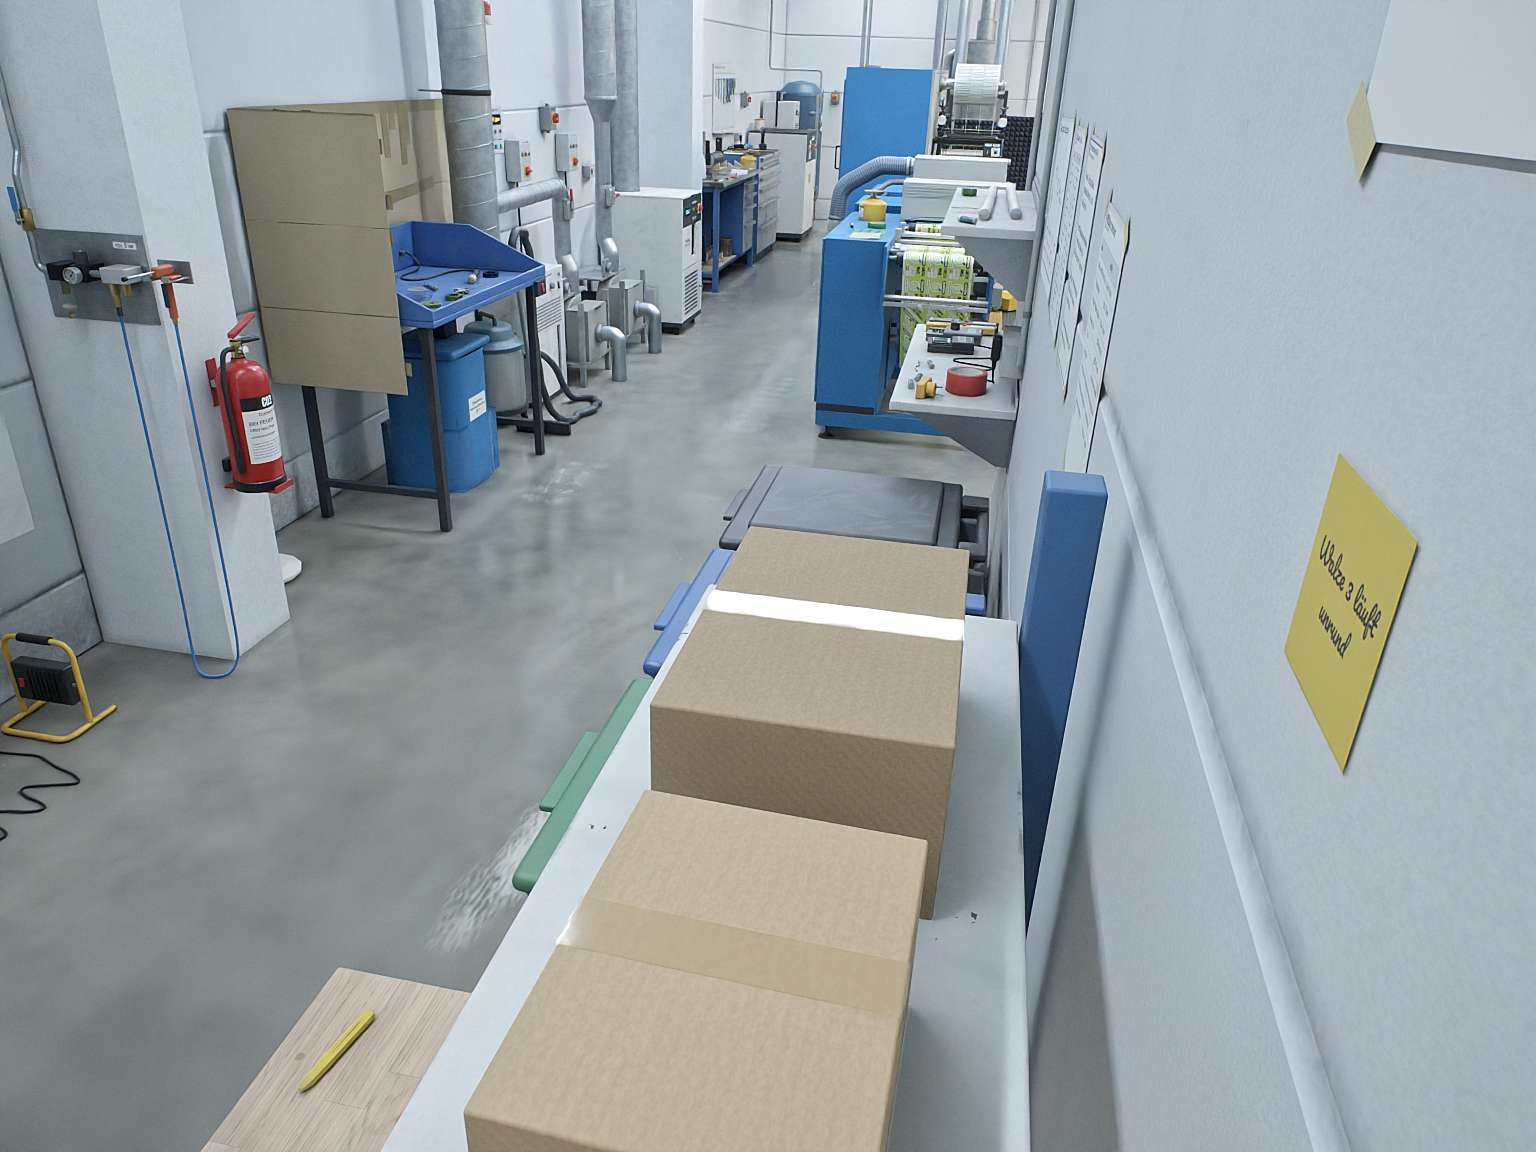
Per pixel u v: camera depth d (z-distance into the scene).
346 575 3.987
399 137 4.839
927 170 6.062
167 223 2.916
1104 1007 0.637
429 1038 1.040
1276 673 0.391
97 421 3.132
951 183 5.630
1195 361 0.596
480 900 2.471
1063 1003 0.793
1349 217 0.371
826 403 5.557
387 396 4.671
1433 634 0.271
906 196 5.692
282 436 4.286
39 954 2.285
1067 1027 0.762
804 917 0.384
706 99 9.858
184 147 2.944
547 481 4.940
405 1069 1.007
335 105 4.345
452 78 4.822
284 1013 2.164
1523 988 0.214
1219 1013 0.411
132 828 2.662
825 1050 0.332
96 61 2.672
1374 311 0.337
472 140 4.936
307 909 2.429
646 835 0.422
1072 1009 0.750
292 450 4.361
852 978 0.358
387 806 2.770
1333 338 0.372
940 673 0.523
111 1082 2.008
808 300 8.979
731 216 9.809
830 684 0.510
